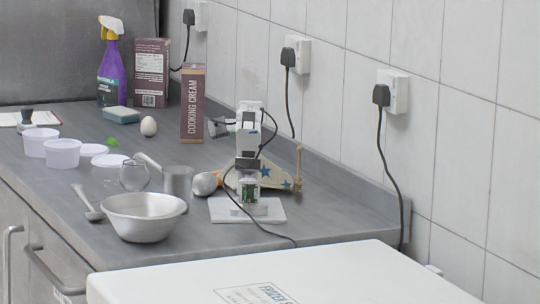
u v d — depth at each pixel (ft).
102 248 9.168
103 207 9.294
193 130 11.913
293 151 11.296
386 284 8.676
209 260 9.036
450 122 9.310
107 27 12.974
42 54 13.285
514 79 8.621
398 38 9.856
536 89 8.422
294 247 9.463
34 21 13.185
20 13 13.113
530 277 8.596
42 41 13.258
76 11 13.334
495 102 8.822
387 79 9.840
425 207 9.665
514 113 8.643
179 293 8.431
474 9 8.971
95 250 9.130
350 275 8.822
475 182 9.083
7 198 11.079
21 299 10.877
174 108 13.234
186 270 8.837
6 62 13.157
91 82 13.547
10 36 13.120
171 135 12.201
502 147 8.782
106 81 12.995
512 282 8.773
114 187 10.572
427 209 9.643
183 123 11.901
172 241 9.345
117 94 12.957
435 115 9.475
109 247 9.191
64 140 11.260
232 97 12.555
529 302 8.621
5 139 11.919
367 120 10.333
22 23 13.141
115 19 12.915
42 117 12.659
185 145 11.871
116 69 12.940
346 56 10.567
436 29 9.397
